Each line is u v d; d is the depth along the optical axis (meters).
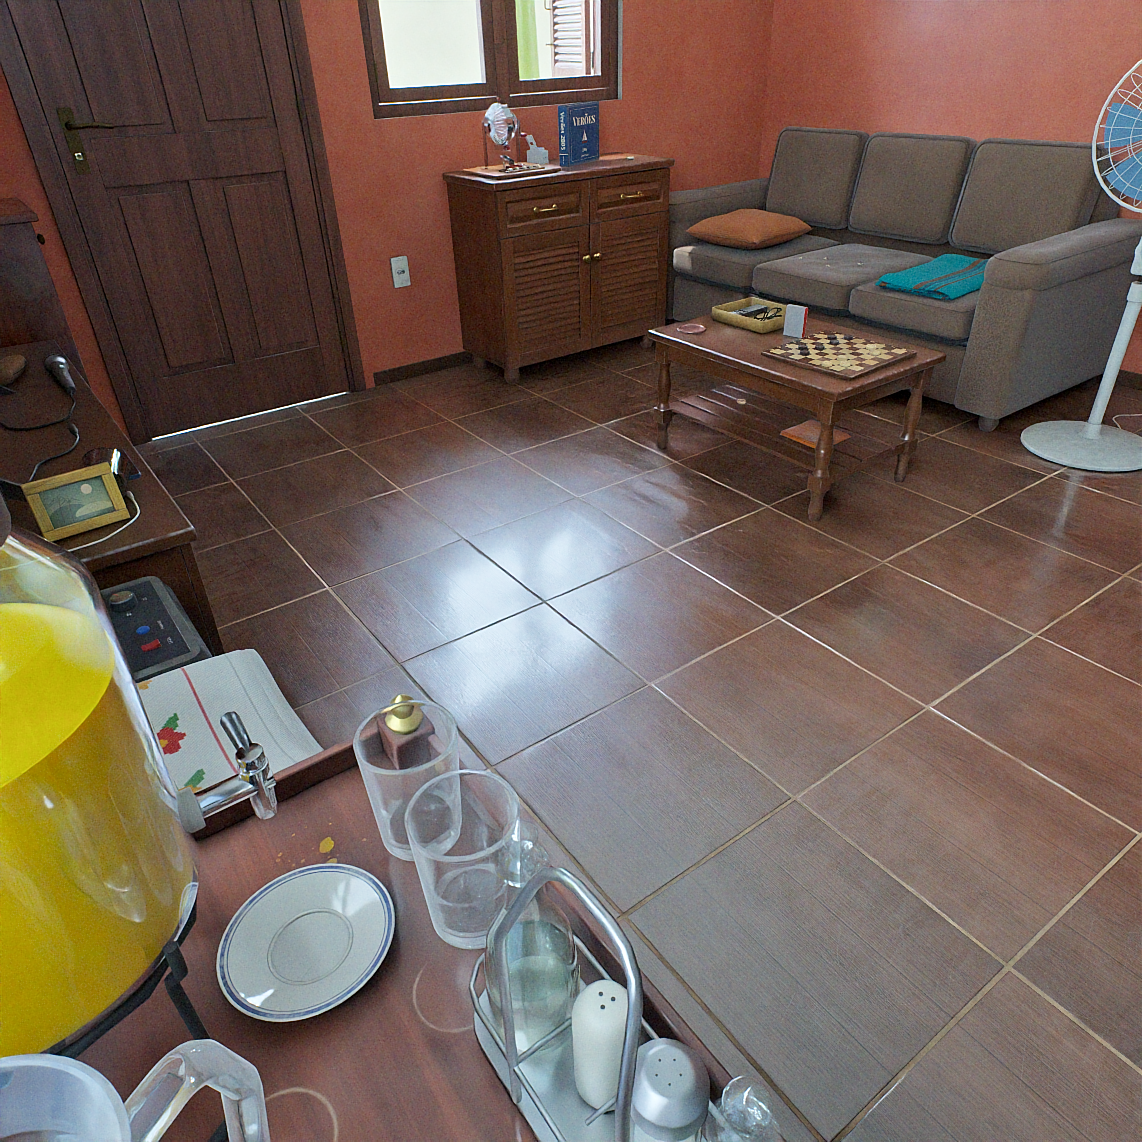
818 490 2.451
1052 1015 1.256
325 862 0.618
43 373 2.143
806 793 1.623
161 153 2.837
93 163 2.742
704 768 1.685
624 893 1.446
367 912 0.568
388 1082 0.487
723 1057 1.214
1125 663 1.926
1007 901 1.416
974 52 3.395
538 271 3.405
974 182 3.292
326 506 2.699
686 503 2.644
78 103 2.668
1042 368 2.932
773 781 1.653
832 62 3.889
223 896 0.596
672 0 3.712
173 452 3.096
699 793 1.630
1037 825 1.547
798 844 1.523
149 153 2.818
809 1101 1.163
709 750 1.727
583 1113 0.465
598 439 3.089
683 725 1.792
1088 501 2.573
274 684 1.096
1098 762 1.673
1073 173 3.013
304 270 3.270
